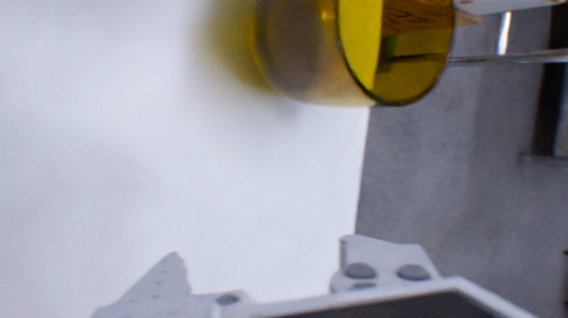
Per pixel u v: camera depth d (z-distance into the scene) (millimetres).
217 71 258
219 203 267
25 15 205
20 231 212
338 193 316
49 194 217
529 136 2056
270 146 282
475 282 1940
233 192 271
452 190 1792
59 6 212
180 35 244
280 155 287
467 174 1834
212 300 89
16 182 209
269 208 286
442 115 1714
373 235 1578
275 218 290
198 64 251
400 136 1602
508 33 1889
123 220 238
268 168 283
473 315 50
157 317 82
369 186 1544
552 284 2310
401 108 1590
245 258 281
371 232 1571
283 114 285
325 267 317
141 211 242
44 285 220
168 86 244
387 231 1614
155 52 238
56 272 223
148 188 243
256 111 274
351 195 323
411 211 1673
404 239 1667
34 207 215
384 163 1572
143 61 235
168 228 252
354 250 107
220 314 83
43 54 210
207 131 258
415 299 54
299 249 303
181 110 249
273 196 287
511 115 1961
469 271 1909
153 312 84
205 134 258
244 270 281
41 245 218
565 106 1886
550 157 1926
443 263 1807
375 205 1569
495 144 1919
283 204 292
